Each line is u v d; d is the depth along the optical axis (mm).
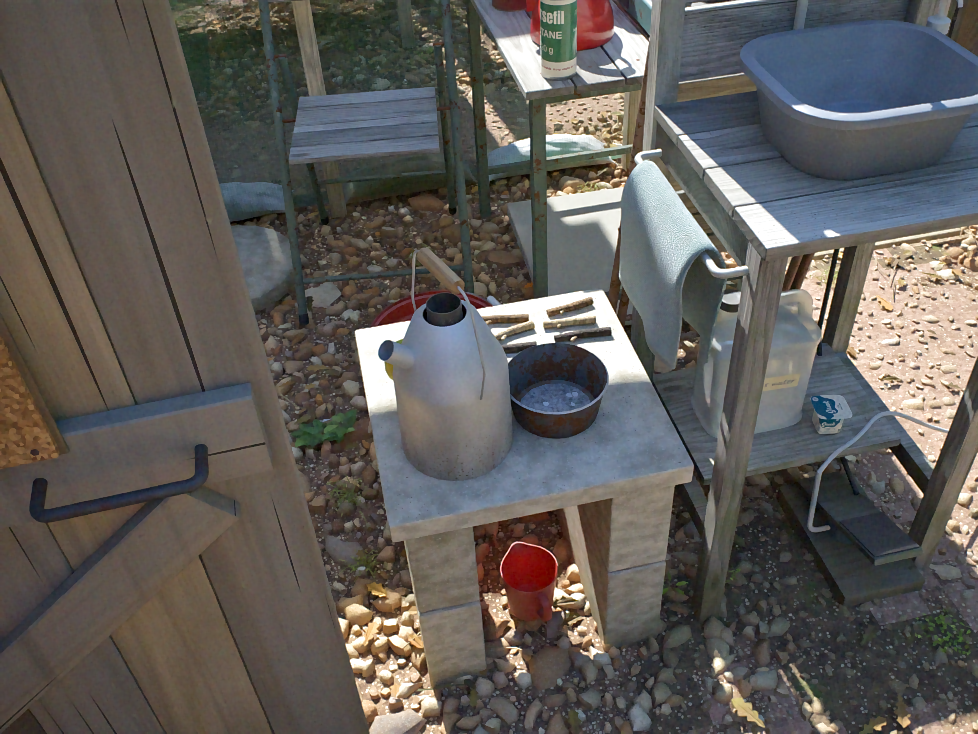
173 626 966
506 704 1587
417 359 1261
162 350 747
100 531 855
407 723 1558
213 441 793
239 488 864
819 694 1568
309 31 2372
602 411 1459
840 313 1824
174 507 831
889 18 1456
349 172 2698
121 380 755
